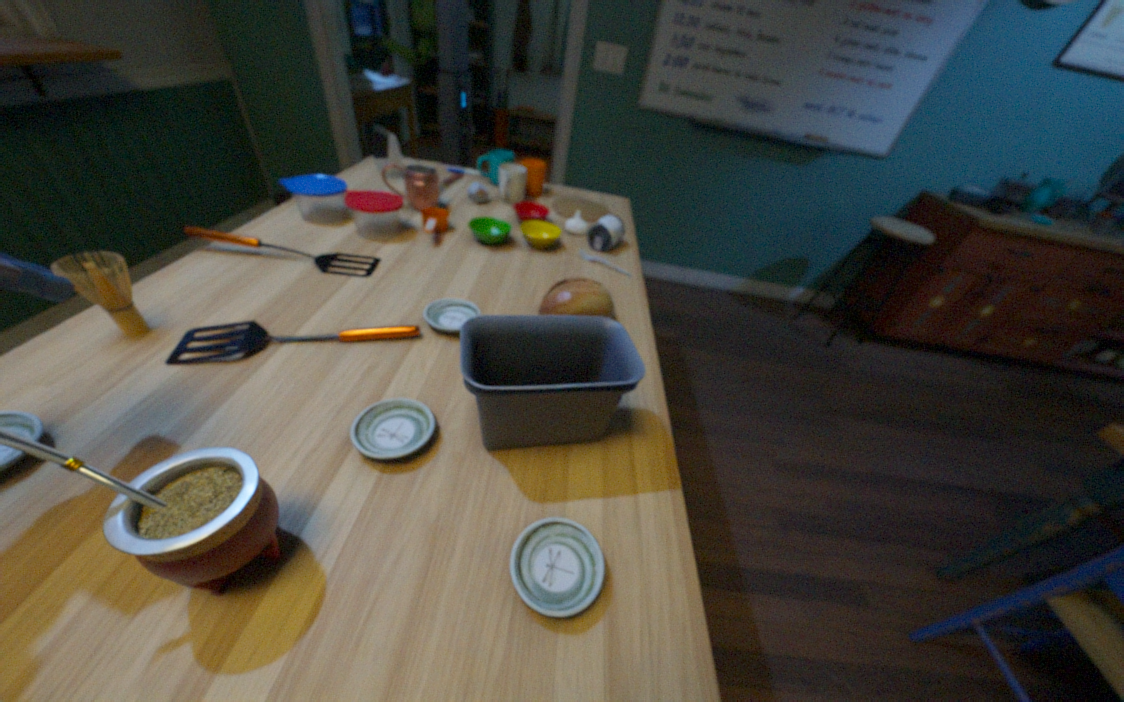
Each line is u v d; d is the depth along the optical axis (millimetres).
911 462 1847
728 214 2574
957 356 2711
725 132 2269
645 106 2194
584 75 2132
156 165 1888
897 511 1615
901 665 1180
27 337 1517
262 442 463
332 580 368
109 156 1693
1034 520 1164
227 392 508
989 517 1669
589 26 1997
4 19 1385
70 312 1639
